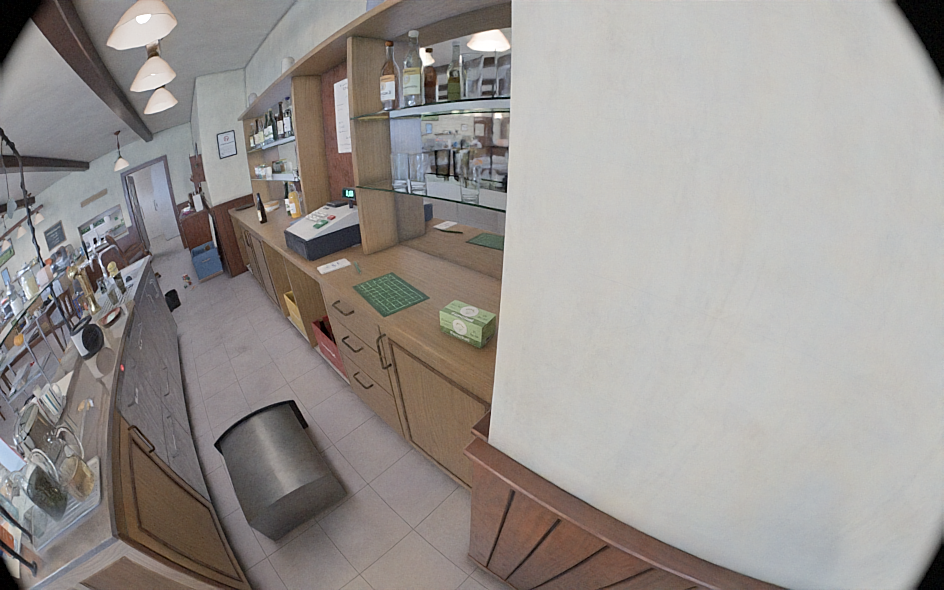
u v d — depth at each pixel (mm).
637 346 234
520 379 352
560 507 364
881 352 71
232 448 1091
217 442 1114
